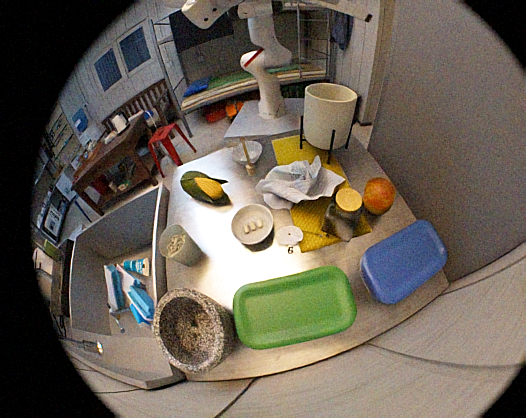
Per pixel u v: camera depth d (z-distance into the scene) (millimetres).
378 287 237
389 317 269
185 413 80
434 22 113
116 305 393
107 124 1600
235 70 2109
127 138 1019
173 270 322
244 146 366
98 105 1212
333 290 243
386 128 408
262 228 358
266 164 457
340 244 345
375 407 68
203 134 1959
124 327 391
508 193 143
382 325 264
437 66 180
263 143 502
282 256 337
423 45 175
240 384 196
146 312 371
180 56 1503
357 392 101
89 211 1493
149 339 216
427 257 257
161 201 389
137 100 1667
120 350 183
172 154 1408
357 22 1024
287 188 361
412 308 272
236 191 417
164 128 1359
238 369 231
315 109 335
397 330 234
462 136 207
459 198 258
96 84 900
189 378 209
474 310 114
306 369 221
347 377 143
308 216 374
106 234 422
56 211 1173
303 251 339
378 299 236
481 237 217
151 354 200
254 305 235
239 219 362
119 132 1033
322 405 97
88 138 1283
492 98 112
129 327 396
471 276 230
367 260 258
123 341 198
